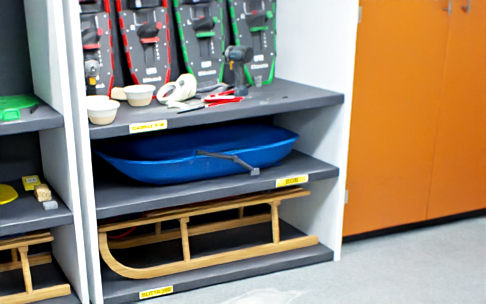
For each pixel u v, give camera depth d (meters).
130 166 2.540
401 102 2.770
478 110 2.905
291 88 2.744
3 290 2.700
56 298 2.600
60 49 2.183
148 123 2.369
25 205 2.528
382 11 2.593
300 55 2.817
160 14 2.721
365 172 2.842
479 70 2.831
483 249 2.849
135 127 2.360
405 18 2.634
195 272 2.727
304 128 2.886
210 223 3.120
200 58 2.789
